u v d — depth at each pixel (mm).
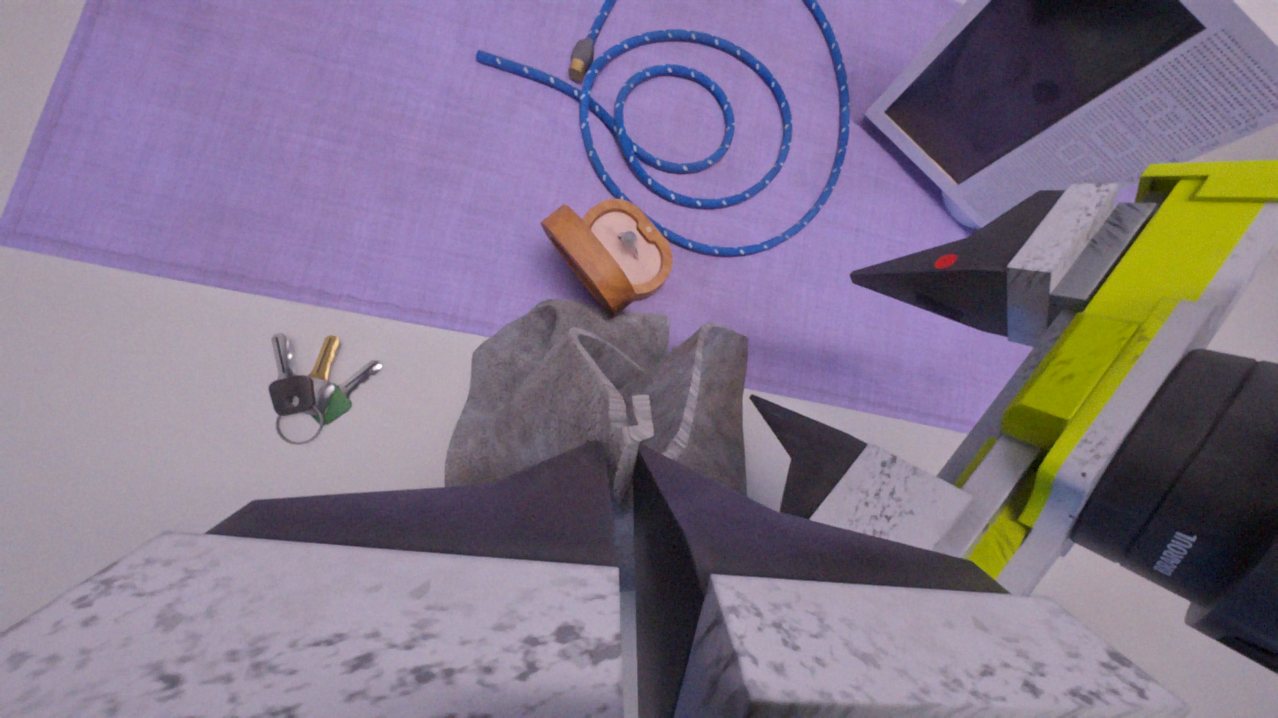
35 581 213
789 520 56
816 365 298
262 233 249
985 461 102
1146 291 109
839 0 338
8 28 239
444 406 256
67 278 231
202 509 229
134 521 224
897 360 310
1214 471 75
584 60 281
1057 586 312
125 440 227
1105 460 81
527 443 143
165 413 232
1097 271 118
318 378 242
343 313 253
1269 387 76
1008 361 326
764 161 308
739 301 294
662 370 193
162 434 230
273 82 259
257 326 244
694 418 249
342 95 265
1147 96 206
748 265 298
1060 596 312
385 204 262
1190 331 84
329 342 245
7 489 216
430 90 274
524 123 282
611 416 90
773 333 296
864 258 315
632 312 281
